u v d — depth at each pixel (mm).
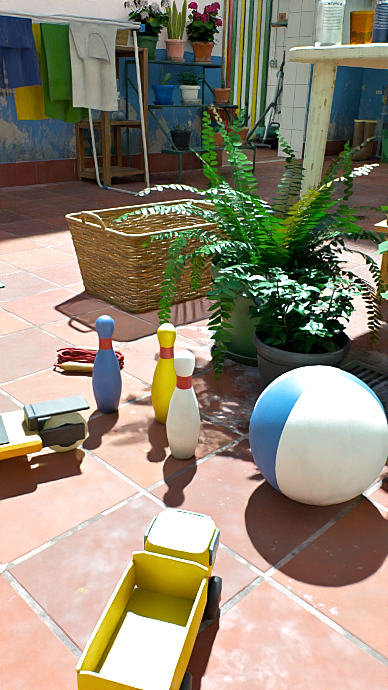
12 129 3731
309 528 891
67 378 1333
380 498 961
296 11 5500
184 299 1825
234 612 745
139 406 1223
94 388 1170
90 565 813
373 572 812
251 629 722
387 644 706
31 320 1658
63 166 4054
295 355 1089
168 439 1041
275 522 902
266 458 876
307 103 5678
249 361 1390
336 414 834
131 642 630
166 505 935
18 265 2165
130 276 1660
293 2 5498
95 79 3191
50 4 3665
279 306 1105
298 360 1091
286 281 1096
